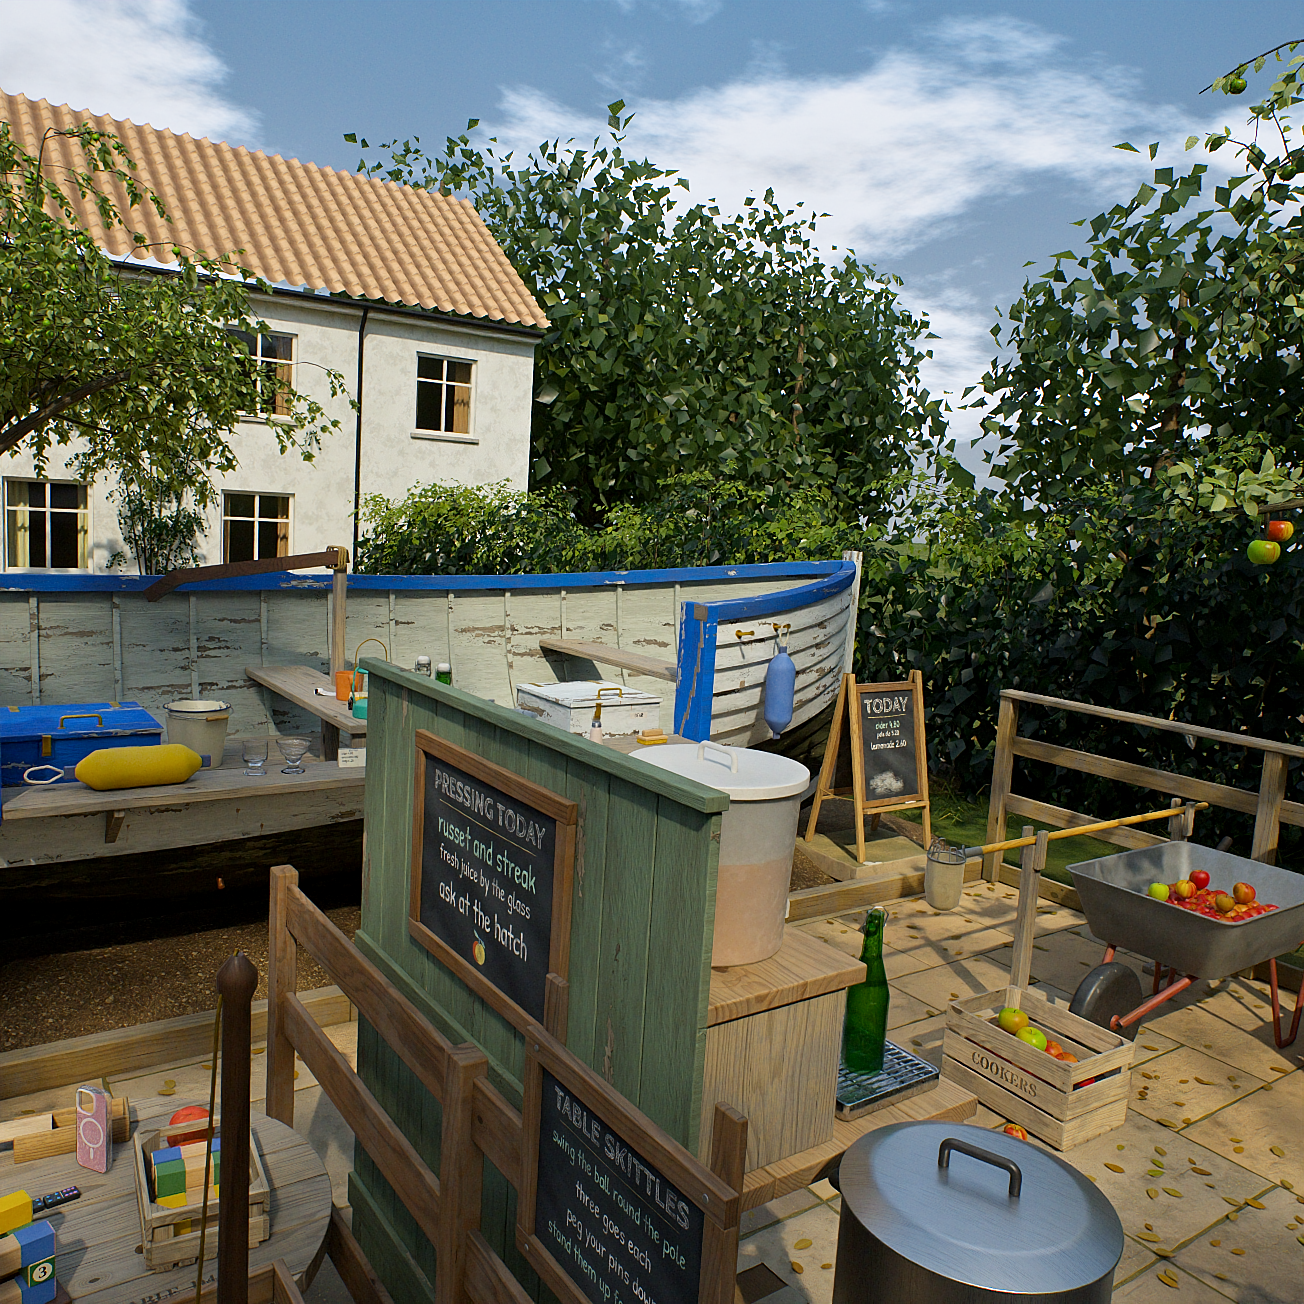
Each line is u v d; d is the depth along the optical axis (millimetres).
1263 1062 3806
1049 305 18142
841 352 25880
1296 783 6244
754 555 9933
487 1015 1851
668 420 23881
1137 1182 3044
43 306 8667
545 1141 1345
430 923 2017
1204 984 4456
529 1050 1354
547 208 22343
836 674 5755
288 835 3748
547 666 5760
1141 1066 3721
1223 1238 2822
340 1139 3014
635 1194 1182
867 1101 1659
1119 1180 3049
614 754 1510
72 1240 1767
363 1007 1923
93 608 4595
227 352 10165
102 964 3717
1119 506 6921
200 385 10067
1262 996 4371
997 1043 3338
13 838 3208
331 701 4249
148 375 10153
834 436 25799
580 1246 1281
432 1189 1691
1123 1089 3295
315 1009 3625
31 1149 1961
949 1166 1378
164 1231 1709
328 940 2070
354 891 4489
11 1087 3122
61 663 4526
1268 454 2977
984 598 7415
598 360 19843
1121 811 6900
